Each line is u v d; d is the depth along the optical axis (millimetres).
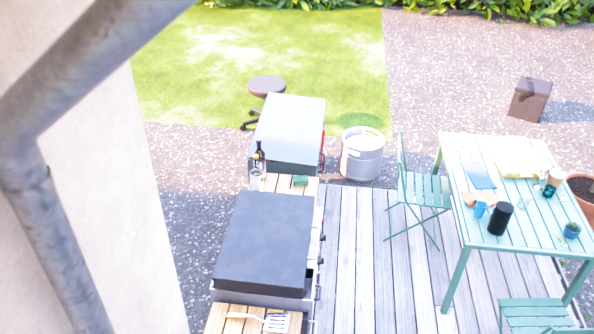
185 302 3166
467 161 3257
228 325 2060
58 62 586
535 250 2592
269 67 6087
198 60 6245
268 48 6577
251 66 6107
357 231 3711
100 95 1126
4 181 735
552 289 3263
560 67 6184
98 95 1116
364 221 3802
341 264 3438
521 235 2686
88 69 586
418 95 5521
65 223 847
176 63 6167
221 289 2167
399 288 3267
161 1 517
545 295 3222
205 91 5552
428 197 3371
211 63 6172
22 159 722
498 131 4908
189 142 4700
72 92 617
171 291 1791
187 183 4182
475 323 3043
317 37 6914
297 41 6787
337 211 3896
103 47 562
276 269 2158
